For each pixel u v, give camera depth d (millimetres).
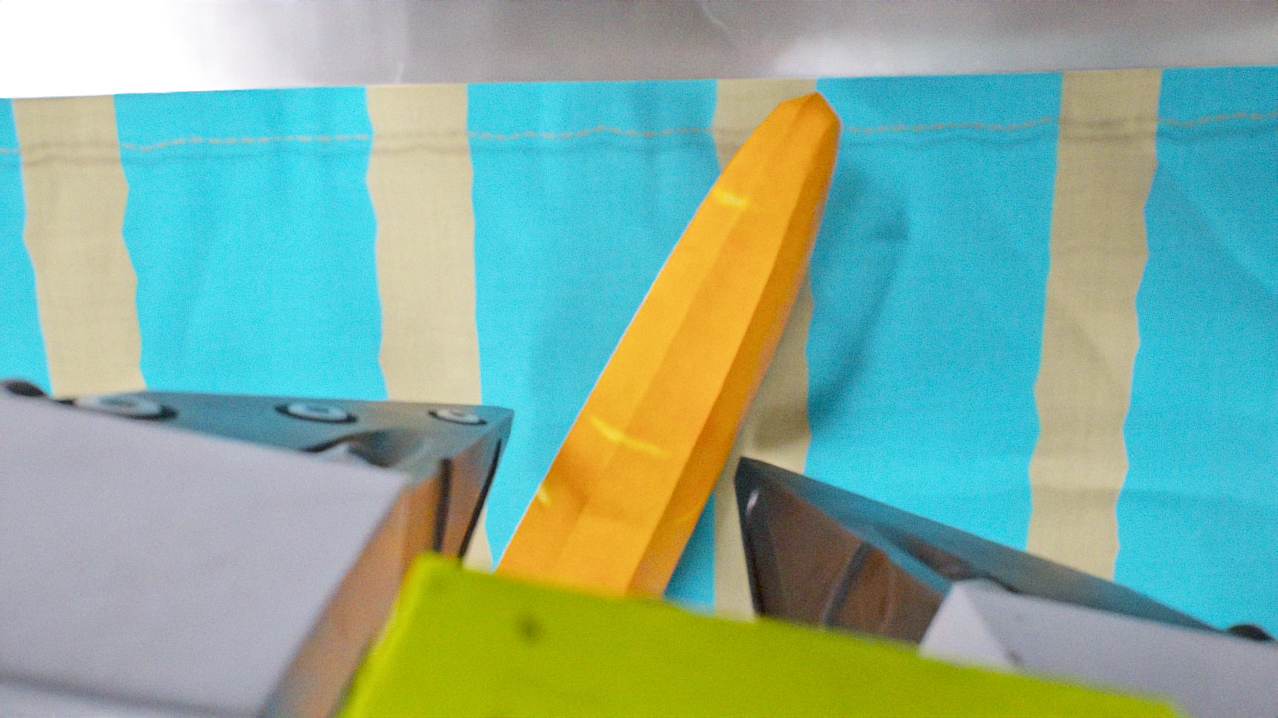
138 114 111
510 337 116
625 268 114
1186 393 117
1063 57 110
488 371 117
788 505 84
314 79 111
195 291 114
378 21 109
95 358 116
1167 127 111
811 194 86
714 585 122
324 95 110
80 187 112
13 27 109
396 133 111
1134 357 116
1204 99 110
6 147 111
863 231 113
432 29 109
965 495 120
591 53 110
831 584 67
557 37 110
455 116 111
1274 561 122
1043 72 110
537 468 119
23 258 113
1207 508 120
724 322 86
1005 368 117
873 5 109
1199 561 122
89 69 110
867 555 62
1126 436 118
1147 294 115
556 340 116
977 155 111
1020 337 116
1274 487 120
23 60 110
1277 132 111
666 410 87
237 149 111
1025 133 111
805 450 119
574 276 114
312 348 115
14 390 50
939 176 112
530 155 111
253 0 109
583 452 92
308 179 112
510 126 111
